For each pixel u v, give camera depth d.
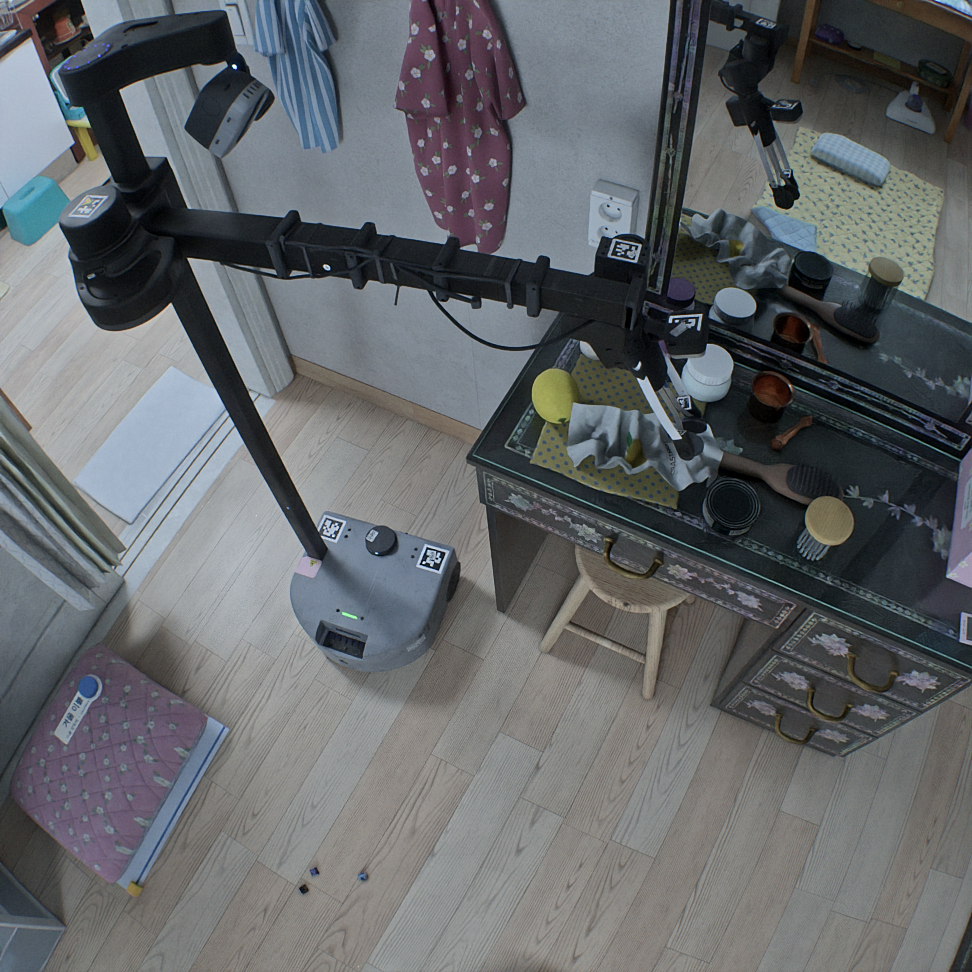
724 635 1.723
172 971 1.326
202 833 1.513
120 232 0.754
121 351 2.316
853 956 1.281
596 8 0.884
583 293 0.702
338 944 1.380
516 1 0.928
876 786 1.492
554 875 1.454
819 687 1.241
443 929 1.398
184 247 0.805
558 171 1.174
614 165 1.109
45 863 1.447
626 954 1.347
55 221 2.772
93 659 1.578
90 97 0.659
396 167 1.338
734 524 1.054
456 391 1.893
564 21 0.925
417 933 1.394
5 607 1.462
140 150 0.779
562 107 1.060
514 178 1.232
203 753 1.587
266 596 1.830
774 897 1.384
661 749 1.590
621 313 0.703
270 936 1.386
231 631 1.782
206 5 1.157
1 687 1.514
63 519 1.462
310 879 1.460
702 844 1.467
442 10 0.954
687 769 1.561
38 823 1.373
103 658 1.589
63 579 1.509
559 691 1.676
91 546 1.602
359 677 1.713
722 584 1.116
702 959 1.325
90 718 1.471
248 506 1.971
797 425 1.168
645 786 1.547
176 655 1.750
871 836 1.429
